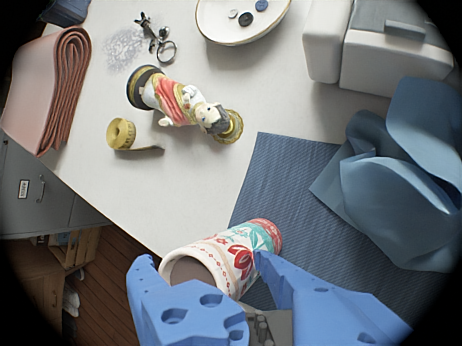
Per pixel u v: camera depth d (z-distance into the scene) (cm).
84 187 31.2
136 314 6.4
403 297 14.6
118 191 28.0
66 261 119.7
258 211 20.0
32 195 78.5
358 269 16.3
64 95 31.8
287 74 20.1
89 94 32.8
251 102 21.4
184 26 25.9
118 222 27.5
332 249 17.3
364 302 5.9
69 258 121.1
